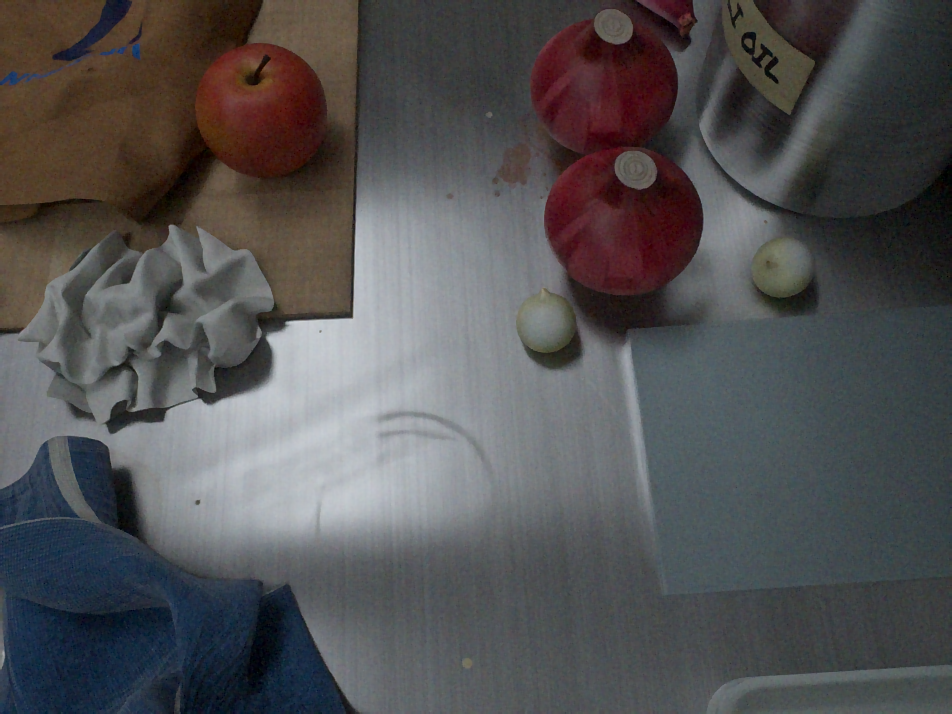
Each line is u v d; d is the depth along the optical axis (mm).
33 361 430
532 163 456
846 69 338
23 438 415
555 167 455
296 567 385
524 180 453
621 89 395
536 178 453
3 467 410
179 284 434
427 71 483
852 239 429
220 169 461
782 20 344
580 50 398
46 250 449
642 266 371
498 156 459
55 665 351
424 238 443
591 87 397
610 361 412
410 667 366
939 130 362
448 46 489
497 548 382
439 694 361
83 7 503
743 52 378
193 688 339
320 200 450
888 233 429
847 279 421
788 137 388
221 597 350
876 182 398
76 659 357
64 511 363
